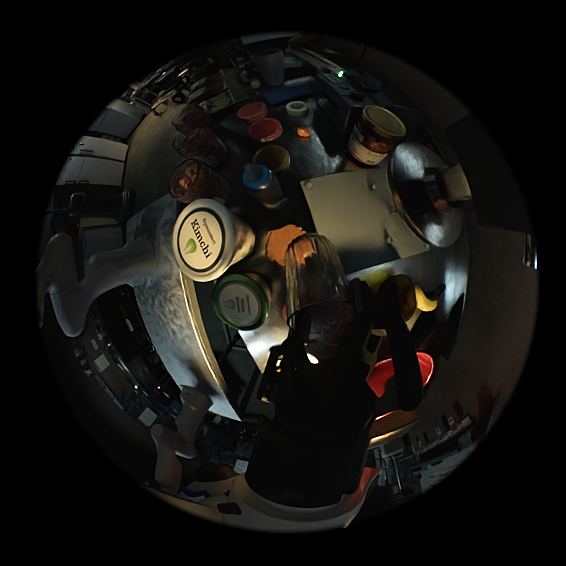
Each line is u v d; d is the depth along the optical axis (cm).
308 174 25.1
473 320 18.2
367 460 75.5
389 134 10.4
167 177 106.3
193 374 47.5
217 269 17.8
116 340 123.4
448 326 25.1
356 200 24.3
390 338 6.2
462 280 21.7
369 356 7.8
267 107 19.5
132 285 29.0
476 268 16.6
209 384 47.5
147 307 41.1
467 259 18.5
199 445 132.3
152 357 160.2
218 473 8.2
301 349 13.8
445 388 25.1
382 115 9.0
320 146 22.6
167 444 17.3
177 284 35.3
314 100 17.3
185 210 16.1
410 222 8.1
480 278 15.4
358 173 22.5
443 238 7.4
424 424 28.4
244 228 21.7
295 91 15.7
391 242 25.4
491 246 9.4
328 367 8.4
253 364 154.9
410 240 24.4
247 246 23.8
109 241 109.2
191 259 18.0
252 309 26.0
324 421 5.7
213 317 143.4
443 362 31.4
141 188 112.1
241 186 27.2
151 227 31.7
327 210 25.7
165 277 35.4
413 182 6.7
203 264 17.9
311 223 27.9
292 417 7.3
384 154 16.3
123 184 111.2
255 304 25.6
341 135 20.8
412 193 7.0
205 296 137.7
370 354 7.9
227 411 54.6
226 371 151.2
